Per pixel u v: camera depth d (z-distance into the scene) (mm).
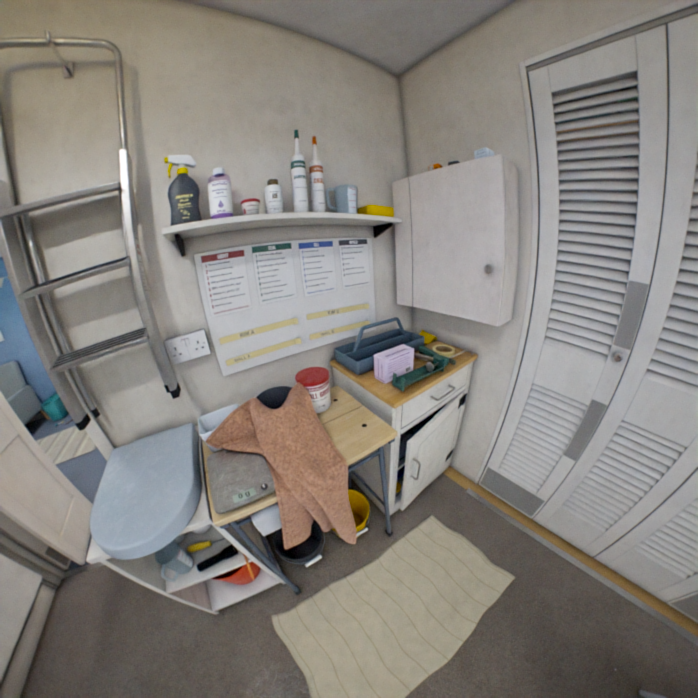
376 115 744
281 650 438
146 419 617
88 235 361
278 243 735
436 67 550
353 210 746
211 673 311
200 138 452
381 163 856
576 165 402
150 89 290
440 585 669
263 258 722
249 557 538
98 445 494
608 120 263
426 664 382
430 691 296
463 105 577
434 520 988
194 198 466
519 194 598
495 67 402
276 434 591
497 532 844
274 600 630
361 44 493
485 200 587
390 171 897
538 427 789
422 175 734
